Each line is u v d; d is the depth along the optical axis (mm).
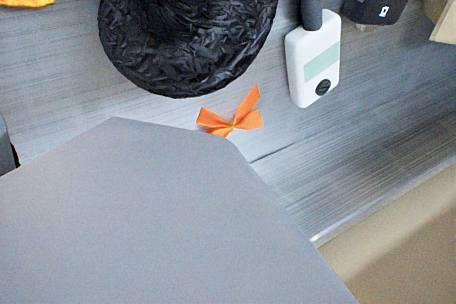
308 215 355
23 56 209
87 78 238
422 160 420
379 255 387
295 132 413
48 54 216
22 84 218
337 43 325
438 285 370
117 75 248
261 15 188
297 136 421
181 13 171
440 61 513
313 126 428
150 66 193
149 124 51
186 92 187
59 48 217
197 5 175
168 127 51
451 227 420
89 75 237
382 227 412
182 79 188
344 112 448
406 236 406
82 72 234
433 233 412
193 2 170
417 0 395
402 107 486
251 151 387
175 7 167
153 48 194
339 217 356
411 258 388
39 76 221
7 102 219
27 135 238
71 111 245
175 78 189
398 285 366
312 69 327
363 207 368
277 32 307
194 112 307
